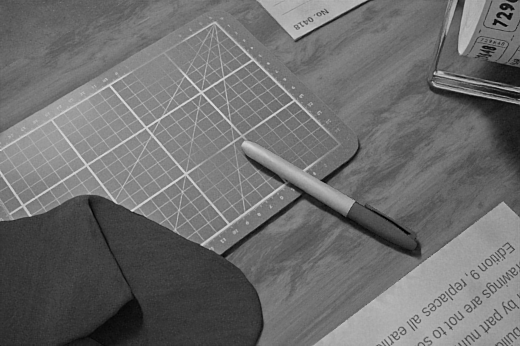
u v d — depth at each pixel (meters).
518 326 0.345
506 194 0.432
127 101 0.469
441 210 0.426
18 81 0.482
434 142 0.453
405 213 0.425
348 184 0.437
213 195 0.429
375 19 0.512
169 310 0.389
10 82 0.482
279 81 0.477
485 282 0.357
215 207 0.425
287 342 0.383
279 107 0.466
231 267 0.403
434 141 0.454
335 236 0.417
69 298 0.378
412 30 0.506
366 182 0.437
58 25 1.522
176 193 0.430
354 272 0.405
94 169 0.440
